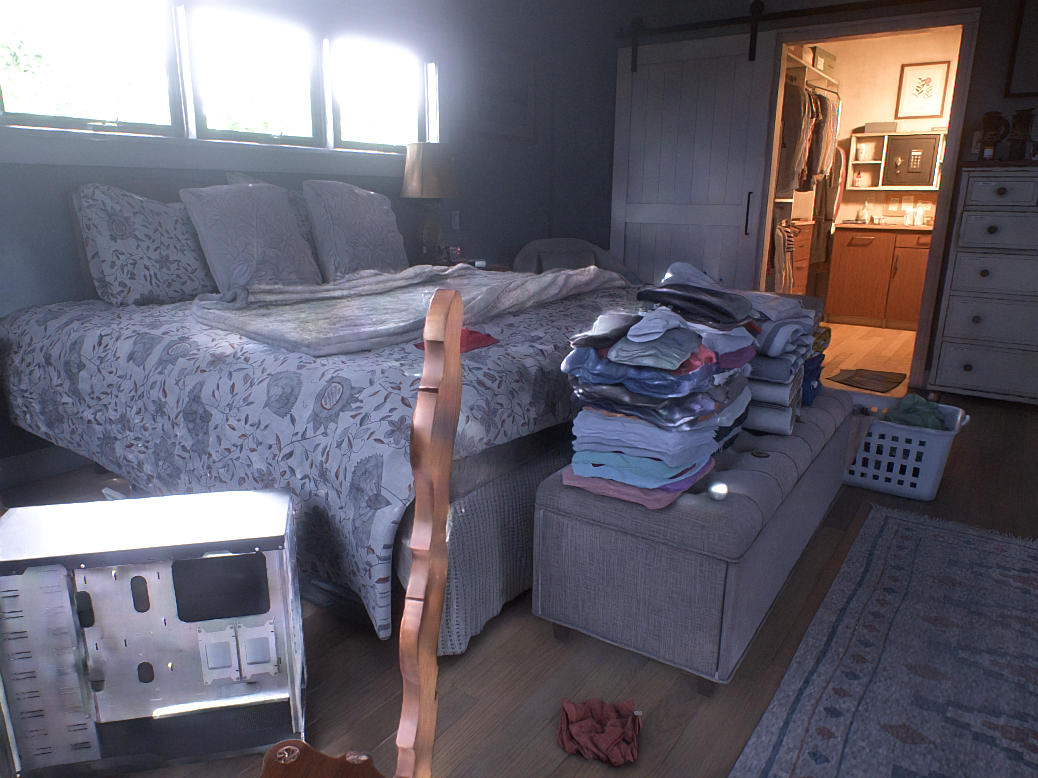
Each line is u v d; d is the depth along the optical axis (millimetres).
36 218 2702
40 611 1298
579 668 1729
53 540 1293
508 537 1897
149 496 2214
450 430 833
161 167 3042
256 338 1986
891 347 5564
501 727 1533
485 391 1678
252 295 2308
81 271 2864
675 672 1717
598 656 1775
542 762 1439
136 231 2604
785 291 5691
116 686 1351
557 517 1696
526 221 5340
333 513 1574
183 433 1853
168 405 1896
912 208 6141
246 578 1576
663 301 1802
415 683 827
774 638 1853
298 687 1460
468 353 1800
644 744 1488
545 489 1701
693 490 1688
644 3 4815
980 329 3730
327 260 3113
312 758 1119
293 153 3569
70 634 1321
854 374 4620
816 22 4254
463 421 1579
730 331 1832
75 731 1374
